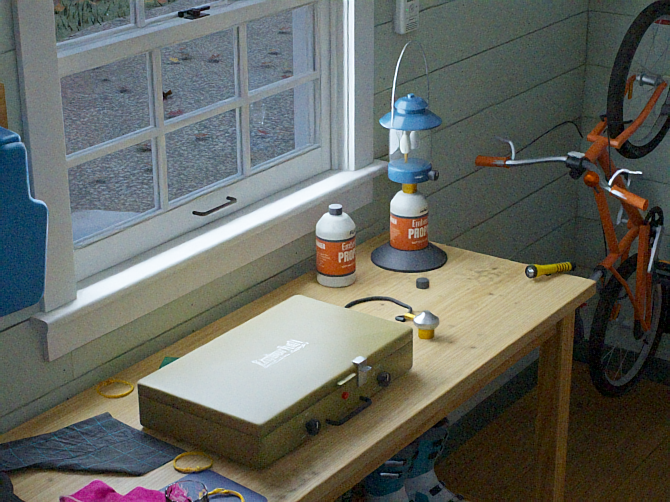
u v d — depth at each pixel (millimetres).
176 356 3136
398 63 3423
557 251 4887
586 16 4678
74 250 2976
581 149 4858
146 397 2787
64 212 2831
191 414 2725
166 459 2710
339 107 3635
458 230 4259
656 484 4316
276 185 3517
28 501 2576
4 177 2517
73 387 2991
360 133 3665
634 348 4979
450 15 3951
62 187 2812
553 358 3552
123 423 2845
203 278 3253
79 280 3002
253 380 2794
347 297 3434
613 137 4255
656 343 4829
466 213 4278
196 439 2738
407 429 2862
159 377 2810
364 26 3575
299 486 2616
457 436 4513
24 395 2875
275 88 3432
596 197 4262
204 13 3180
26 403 2886
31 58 2671
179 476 2653
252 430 2637
